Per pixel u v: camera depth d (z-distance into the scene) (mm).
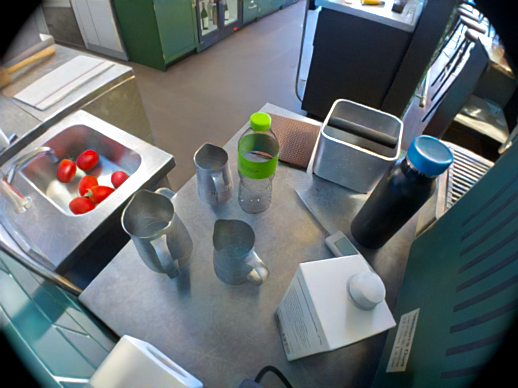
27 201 506
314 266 218
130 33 2384
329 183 541
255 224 471
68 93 762
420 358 207
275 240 453
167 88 2352
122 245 603
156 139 1911
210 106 2199
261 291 398
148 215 400
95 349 225
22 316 155
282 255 436
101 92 809
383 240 422
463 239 236
